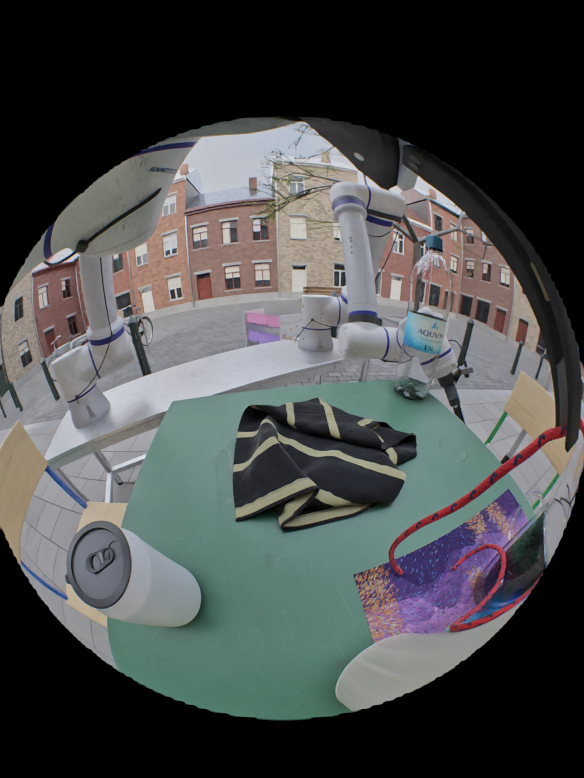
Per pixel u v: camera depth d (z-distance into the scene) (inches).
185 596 4.02
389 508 7.93
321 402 14.76
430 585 4.73
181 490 9.03
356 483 8.15
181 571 4.74
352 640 3.75
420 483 8.76
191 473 9.92
